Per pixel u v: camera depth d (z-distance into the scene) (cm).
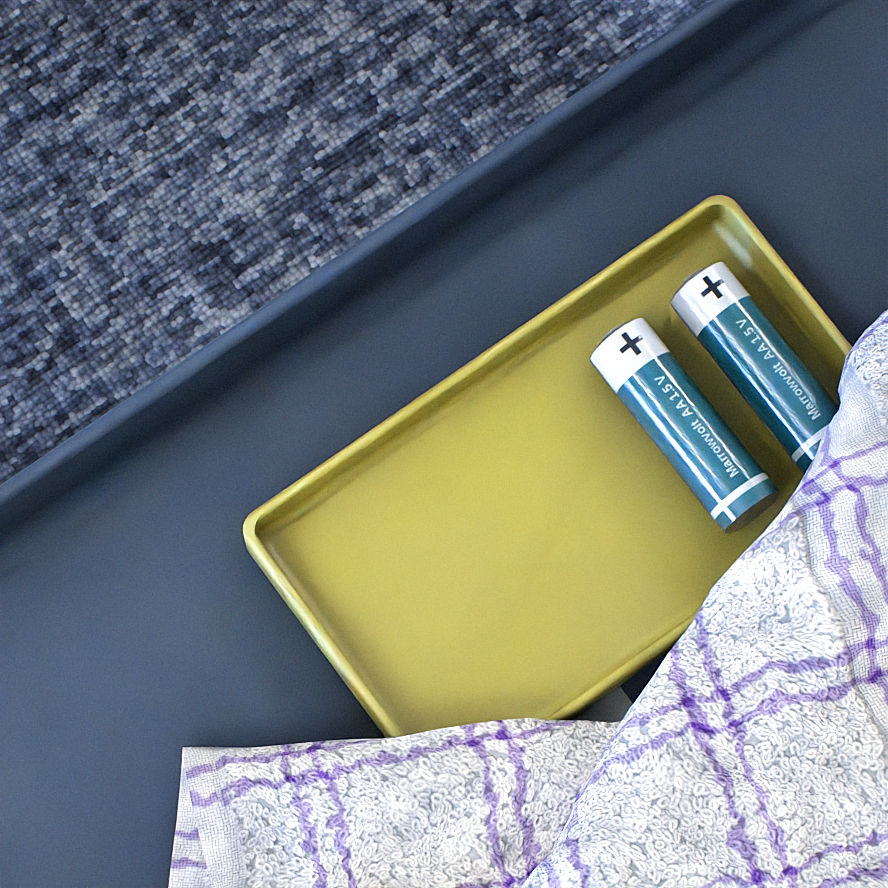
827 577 47.7
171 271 133.9
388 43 136.0
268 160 134.9
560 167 53.4
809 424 50.7
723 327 51.2
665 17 136.1
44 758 51.6
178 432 52.6
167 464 52.6
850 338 53.0
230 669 51.9
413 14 136.3
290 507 51.9
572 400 52.5
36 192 134.8
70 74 135.9
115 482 52.5
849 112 53.8
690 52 52.7
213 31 136.3
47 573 52.3
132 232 134.3
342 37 136.1
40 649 52.0
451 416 52.5
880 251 53.3
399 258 52.4
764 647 47.8
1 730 51.7
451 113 135.3
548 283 53.2
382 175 134.7
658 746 47.6
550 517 52.1
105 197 134.7
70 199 134.7
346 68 135.8
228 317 133.4
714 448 50.7
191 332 133.3
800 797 47.1
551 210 53.5
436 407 52.3
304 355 52.9
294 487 51.3
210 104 135.5
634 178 53.6
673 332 52.7
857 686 47.4
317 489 52.0
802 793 47.1
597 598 51.7
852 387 49.3
